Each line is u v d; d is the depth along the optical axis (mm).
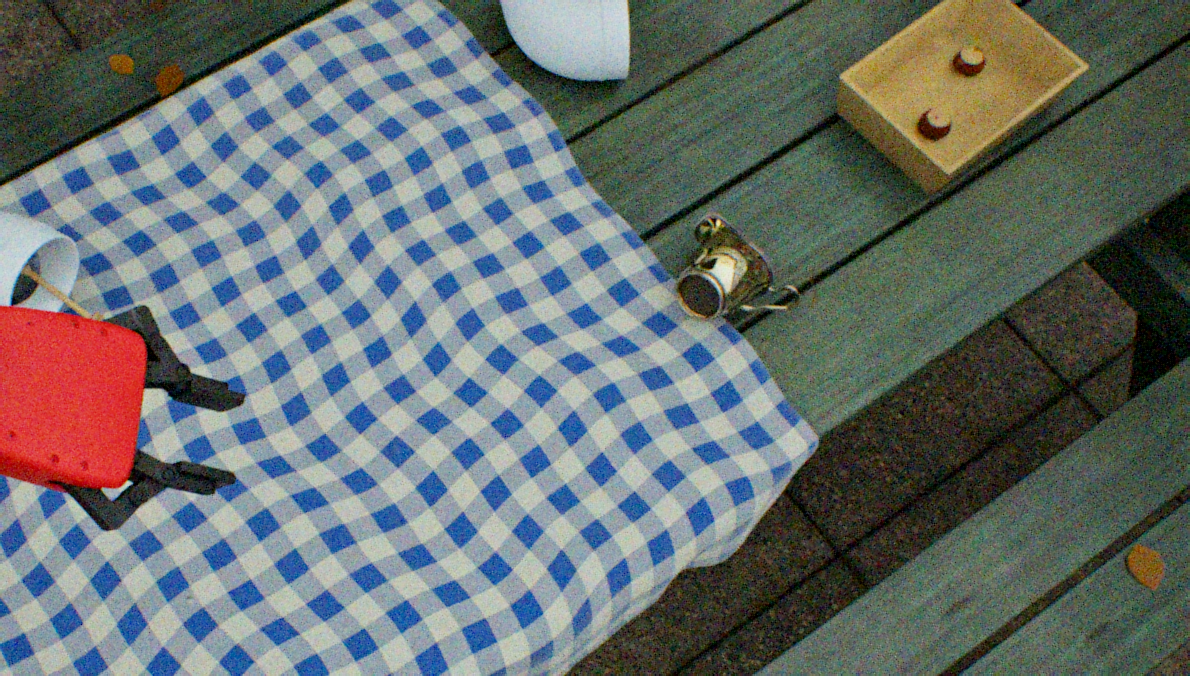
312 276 1389
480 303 1378
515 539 1278
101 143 1442
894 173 1443
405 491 1298
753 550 2064
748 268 1315
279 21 1892
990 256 1403
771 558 2060
